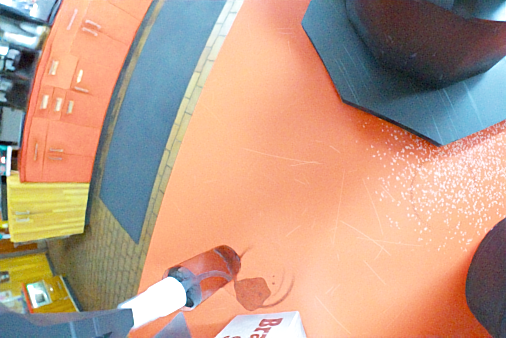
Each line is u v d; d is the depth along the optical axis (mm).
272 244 177
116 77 1731
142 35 1760
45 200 1579
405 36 83
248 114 191
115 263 1890
